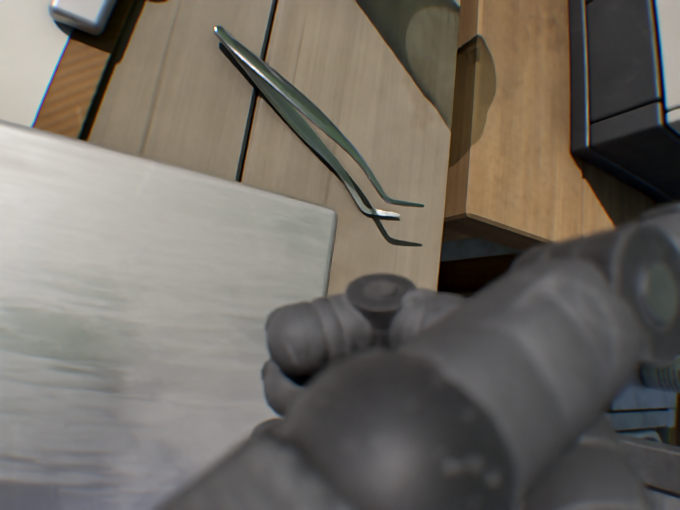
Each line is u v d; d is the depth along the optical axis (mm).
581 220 391
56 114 191
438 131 311
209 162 229
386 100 290
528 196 353
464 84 349
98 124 204
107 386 113
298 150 256
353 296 84
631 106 339
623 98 346
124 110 210
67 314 110
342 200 267
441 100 315
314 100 264
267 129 247
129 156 121
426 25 316
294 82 258
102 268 115
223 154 234
